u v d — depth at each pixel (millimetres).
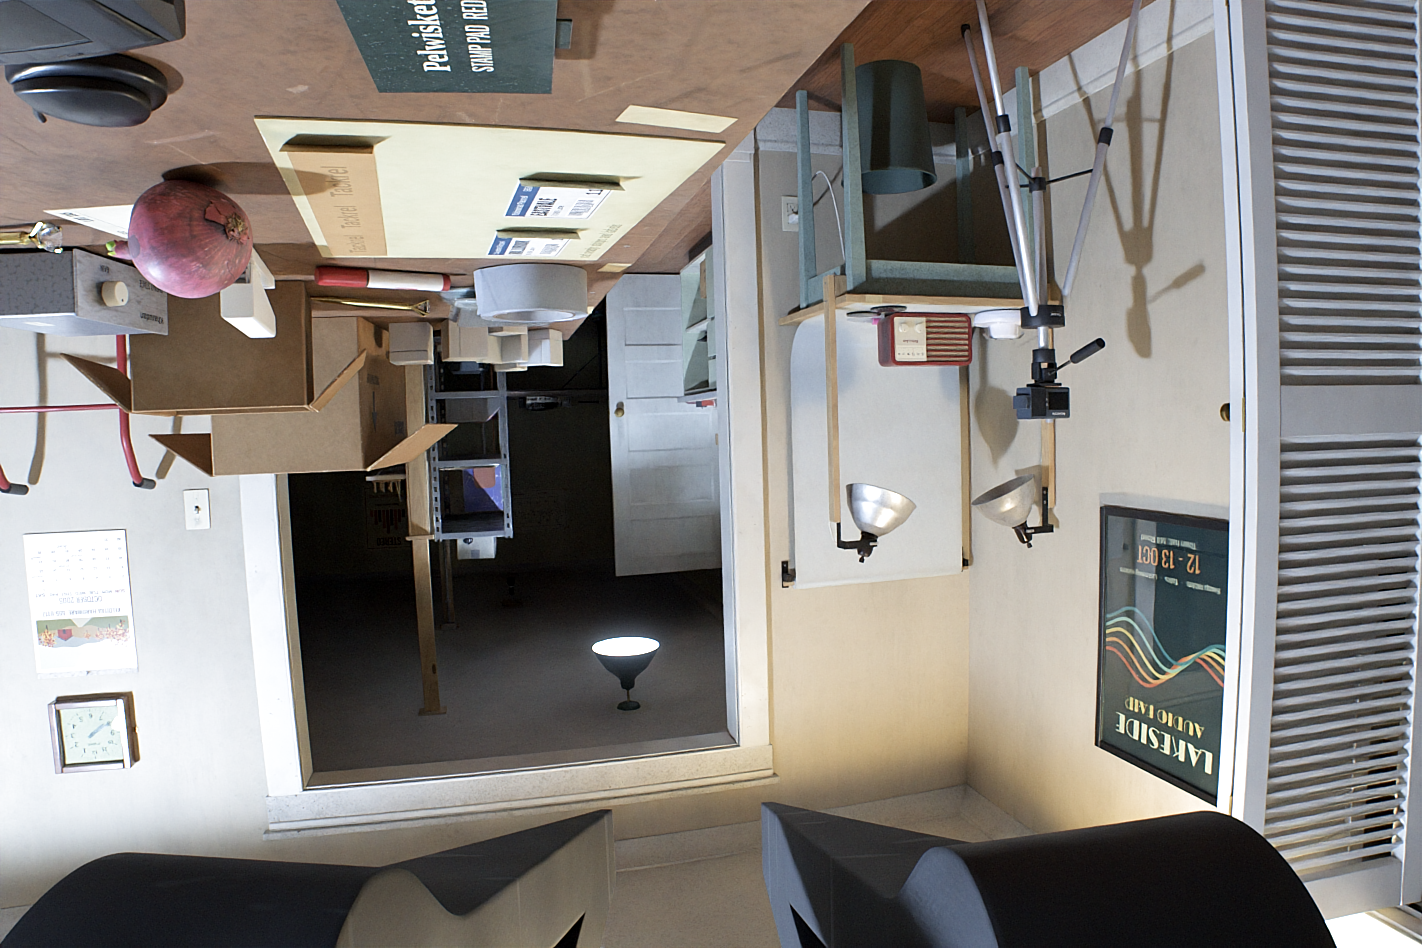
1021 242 1838
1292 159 1389
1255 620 1406
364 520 8104
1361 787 1619
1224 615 1894
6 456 2191
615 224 674
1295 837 1458
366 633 5949
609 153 491
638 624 6136
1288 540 1415
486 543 4639
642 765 2720
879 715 2961
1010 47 2264
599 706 4332
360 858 2509
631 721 4100
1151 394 2115
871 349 2808
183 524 2333
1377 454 1445
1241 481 1427
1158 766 2108
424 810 2529
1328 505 1429
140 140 414
